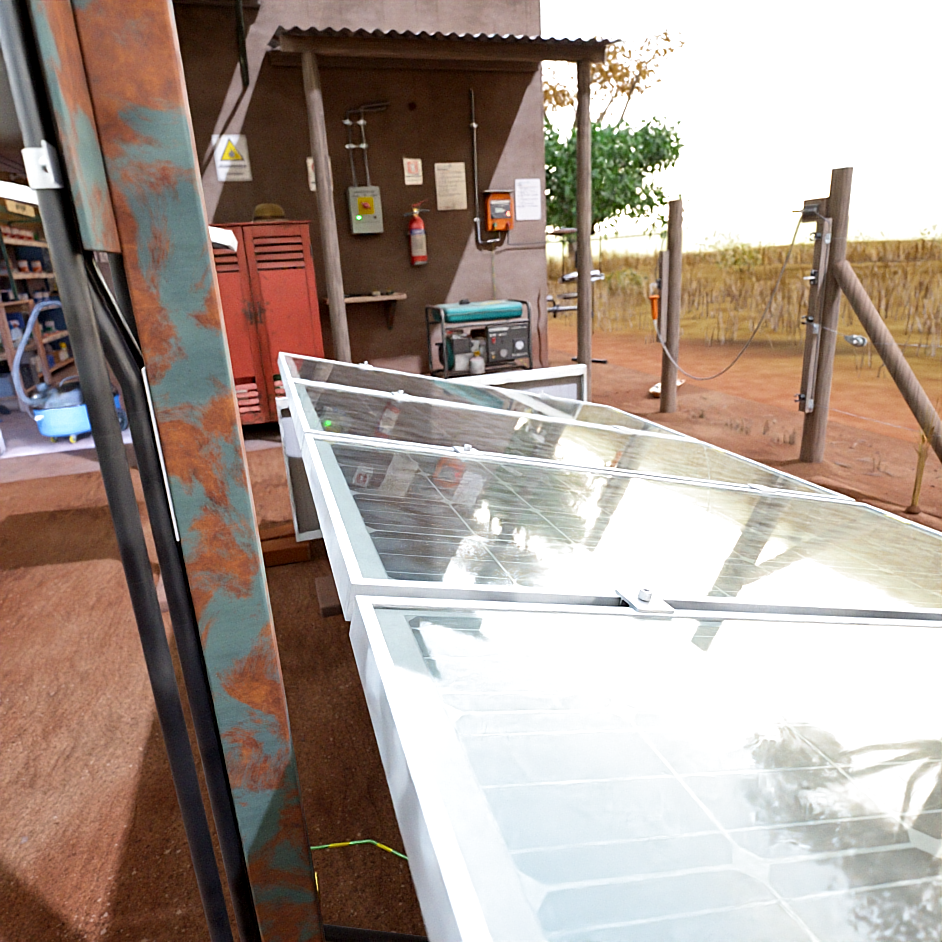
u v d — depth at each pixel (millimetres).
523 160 4647
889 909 317
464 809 327
